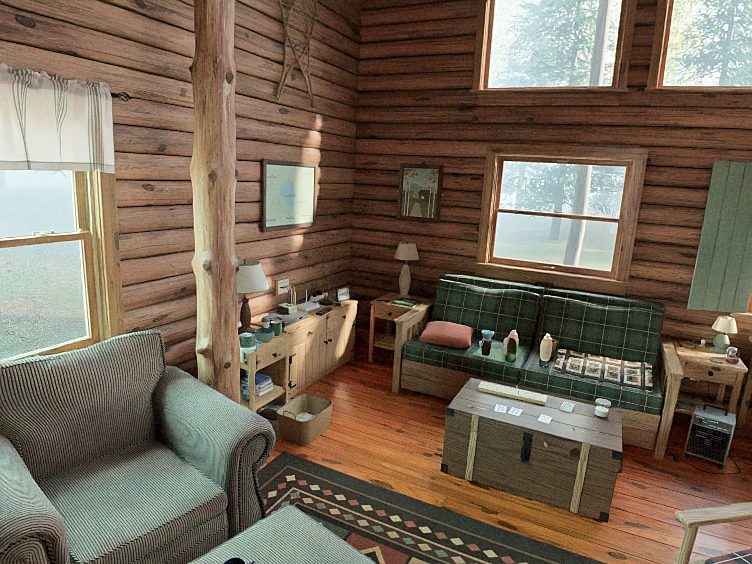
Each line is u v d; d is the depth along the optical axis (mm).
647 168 3687
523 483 2647
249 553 1649
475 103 4197
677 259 3691
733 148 3419
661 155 3618
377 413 3580
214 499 1994
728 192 3312
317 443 3132
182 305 3087
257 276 3256
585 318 3757
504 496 2687
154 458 2206
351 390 3942
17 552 1406
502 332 4016
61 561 1526
